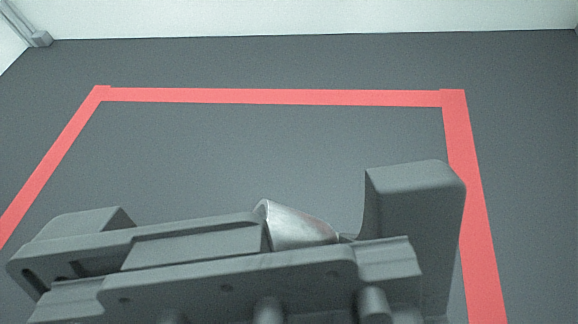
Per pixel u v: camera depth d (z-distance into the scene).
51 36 0.769
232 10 0.643
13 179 0.533
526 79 0.517
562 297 0.338
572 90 0.493
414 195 0.071
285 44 0.652
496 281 0.354
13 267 0.072
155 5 0.660
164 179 0.493
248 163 0.491
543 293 0.342
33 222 0.478
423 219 0.075
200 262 0.061
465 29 0.602
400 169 0.076
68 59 0.722
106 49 0.726
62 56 0.732
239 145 0.514
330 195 0.441
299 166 0.476
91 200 0.488
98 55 0.715
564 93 0.492
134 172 0.509
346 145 0.487
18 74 0.712
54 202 0.494
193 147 0.523
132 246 0.069
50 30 0.758
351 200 0.433
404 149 0.470
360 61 0.593
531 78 0.517
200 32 0.698
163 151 0.527
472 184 0.424
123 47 0.721
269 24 0.656
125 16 0.694
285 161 0.484
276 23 0.652
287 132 0.517
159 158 0.519
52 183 0.517
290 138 0.509
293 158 0.485
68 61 0.717
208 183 0.479
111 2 0.670
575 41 0.553
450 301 0.349
